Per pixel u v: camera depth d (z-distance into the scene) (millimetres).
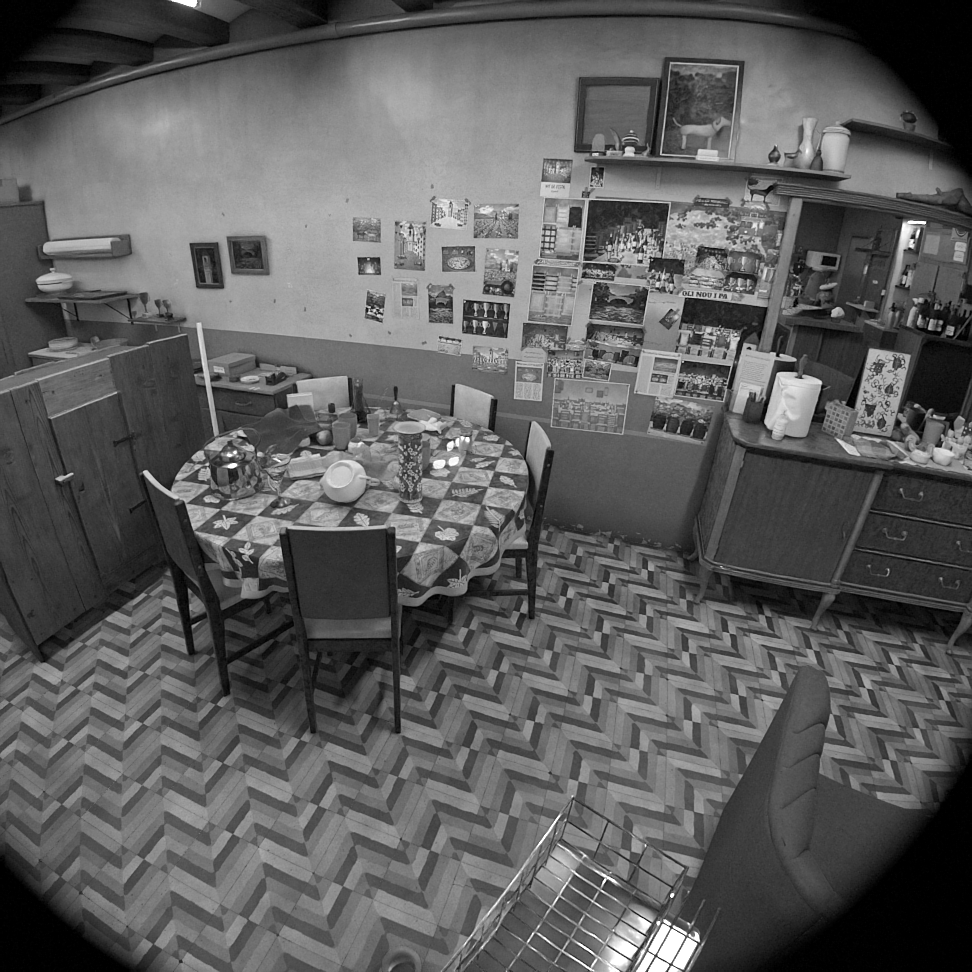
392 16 2311
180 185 3184
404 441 1863
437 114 2523
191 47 2772
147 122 3074
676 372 2647
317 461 2248
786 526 2255
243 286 3332
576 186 2454
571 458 3040
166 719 1893
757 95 2032
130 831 1482
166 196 3252
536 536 2271
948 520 2017
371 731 1905
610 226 2476
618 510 3072
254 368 3501
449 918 1328
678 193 2314
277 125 2815
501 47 2297
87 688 1989
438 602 2582
